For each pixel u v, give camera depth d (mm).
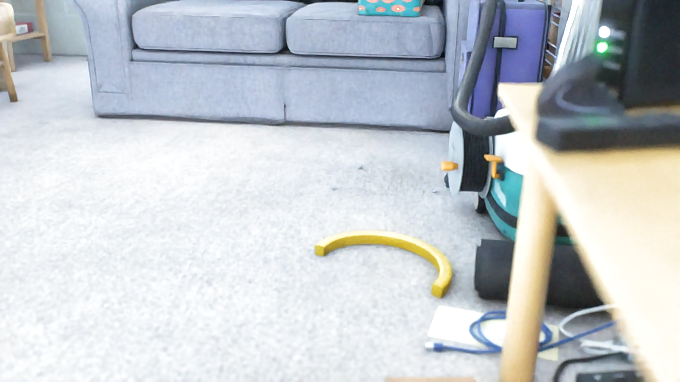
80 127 2390
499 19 1860
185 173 1913
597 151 620
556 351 1074
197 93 2439
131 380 987
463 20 2219
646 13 748
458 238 1502
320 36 2293
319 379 997
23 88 3043
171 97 2460
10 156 2043
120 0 2348
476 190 1531
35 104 2733
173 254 1400
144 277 1300
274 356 1052
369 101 2373
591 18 1889
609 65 794
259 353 1059
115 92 2469
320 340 1097
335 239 1429
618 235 434
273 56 2371
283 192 1773
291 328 1131
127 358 1041
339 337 1107
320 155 2104
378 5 2274
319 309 1193
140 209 1641
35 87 3069
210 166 1979
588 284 1163
